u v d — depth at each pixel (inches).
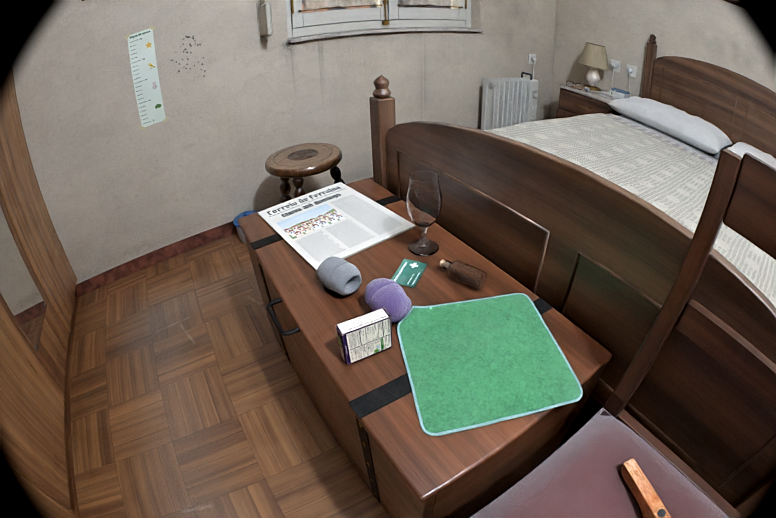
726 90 56.04
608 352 24.99
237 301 58.99
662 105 65.28
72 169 49.01
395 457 19.91
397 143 43.01
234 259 68.21
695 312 16.70
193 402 43.31
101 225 57.50
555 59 97.99
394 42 72.27
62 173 47.95
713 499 15.46
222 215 72.28
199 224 70.25
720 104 59.18
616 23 74.97
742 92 52.30
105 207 56.56
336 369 25.06
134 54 46.27
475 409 22.18
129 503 30.32
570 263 28.02
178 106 56.36
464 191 36.19
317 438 40.36
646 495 15.18
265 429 41.00
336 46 66.57
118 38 42.80
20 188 36.72
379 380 24.32
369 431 21.42
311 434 40.76
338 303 30.21
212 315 56.38
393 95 79.33
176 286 62.19
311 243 36.64
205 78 56.53
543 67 97.99
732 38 48.64
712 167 48.90
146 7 42.69
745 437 16.15
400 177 45.16
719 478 18.21
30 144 40.97
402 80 78.40
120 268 63.48
